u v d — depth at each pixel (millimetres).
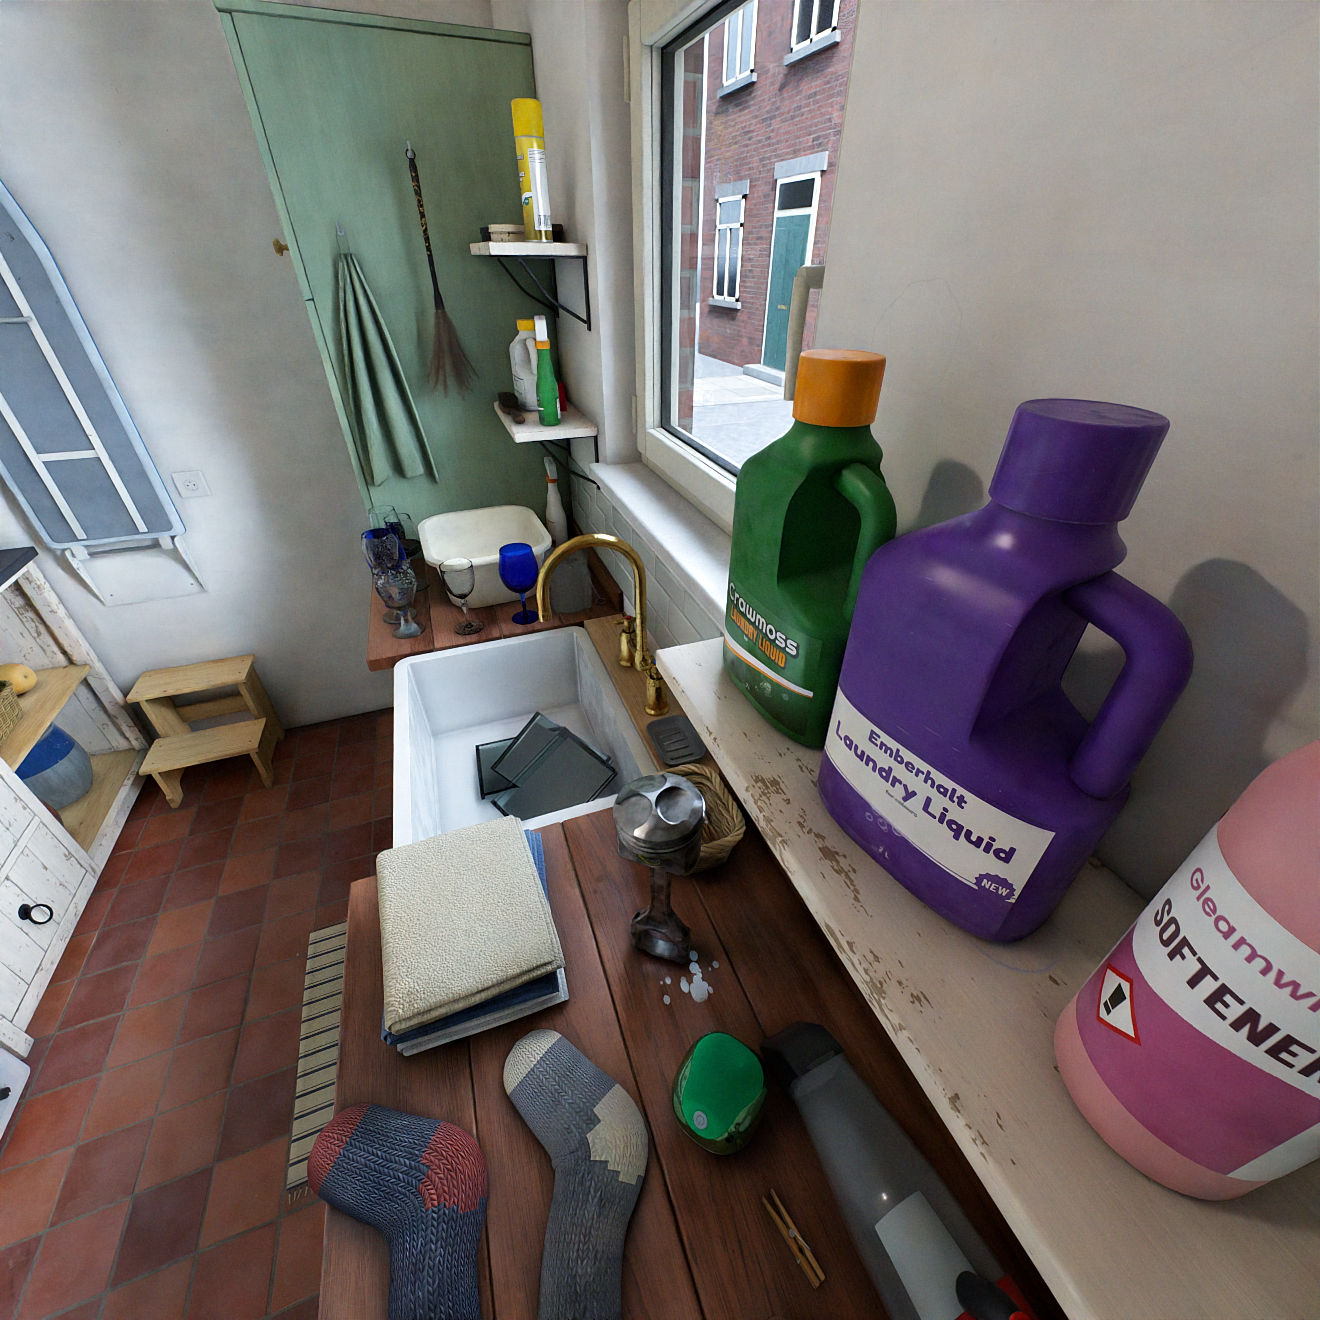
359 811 2107
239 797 2157
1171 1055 229
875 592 326
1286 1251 241
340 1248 542
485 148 1340
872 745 358
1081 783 290
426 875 771
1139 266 310
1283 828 187
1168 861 357
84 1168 1282
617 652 1357
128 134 1462
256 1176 1273
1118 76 303
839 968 753
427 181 1335
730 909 826
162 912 1781
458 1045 682
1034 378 376
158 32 1396
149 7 1372
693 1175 587
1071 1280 234
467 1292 509
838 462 393
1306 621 276
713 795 921
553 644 1447
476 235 1419
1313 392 259
